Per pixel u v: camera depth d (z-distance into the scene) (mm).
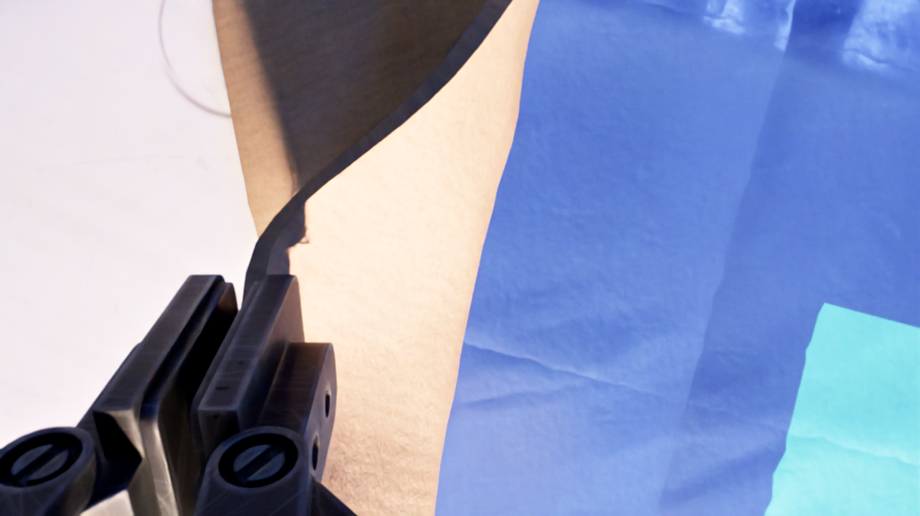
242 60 212
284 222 127
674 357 218
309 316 141
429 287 158
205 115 224
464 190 146
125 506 86
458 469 221
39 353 226
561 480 218
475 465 221
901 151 216
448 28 178
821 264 217
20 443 85
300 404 100
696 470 218
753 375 217
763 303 217
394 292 151
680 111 217
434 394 173
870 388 217
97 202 225
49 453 85
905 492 217
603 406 217
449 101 122
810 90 215
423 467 171
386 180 128
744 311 217
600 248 219
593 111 219
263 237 128
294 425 96
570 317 219
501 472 220
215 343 112
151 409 89
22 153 226
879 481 217
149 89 225
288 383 105
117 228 225
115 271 225
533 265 220
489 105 136
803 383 216
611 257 218
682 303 218
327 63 197
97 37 225
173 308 109
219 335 114
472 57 118
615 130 219
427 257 151
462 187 144
